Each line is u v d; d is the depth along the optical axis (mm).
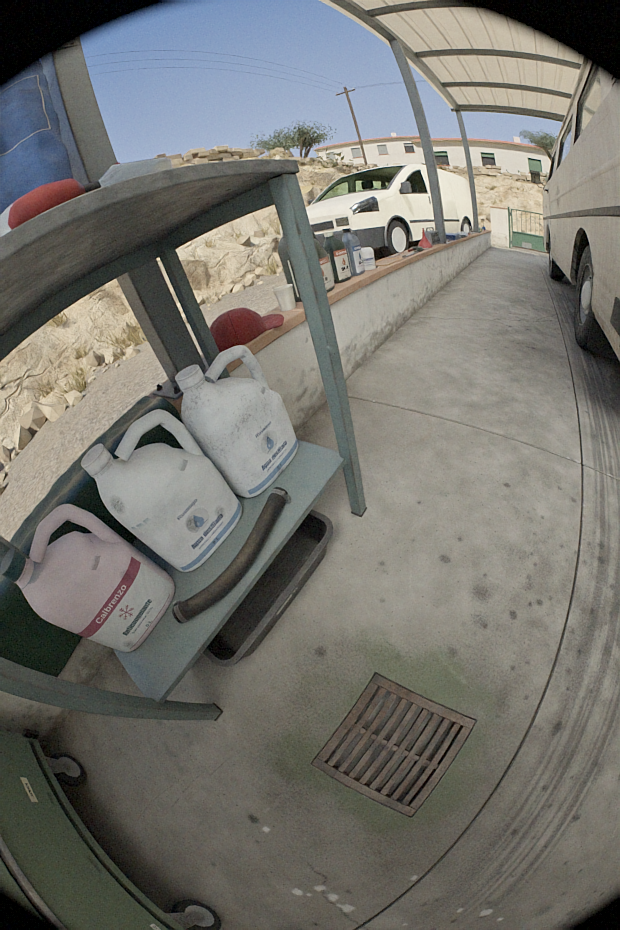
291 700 526
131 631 419
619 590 441
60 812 178
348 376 1249
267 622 553
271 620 605
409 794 340
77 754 432
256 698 540
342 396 510
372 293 1175
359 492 720
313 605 662
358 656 562
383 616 607
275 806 363
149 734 494
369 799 350
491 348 1219
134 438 391
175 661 419
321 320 394
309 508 577
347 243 988
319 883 207
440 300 1790
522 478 732
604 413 792
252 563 505
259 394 517
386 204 2605
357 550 728
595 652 387
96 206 111
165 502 423
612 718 267
